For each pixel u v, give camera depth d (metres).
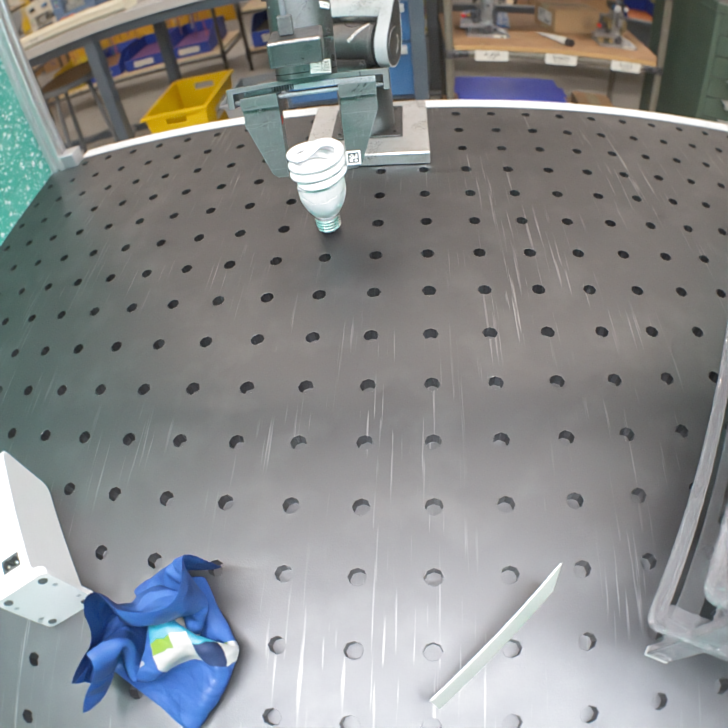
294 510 0.379
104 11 1.293
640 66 1.430
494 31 1.531
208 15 2.964
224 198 0.603
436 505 0.372
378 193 0.576
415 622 0.313
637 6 2.702
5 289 0.565
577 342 0.429
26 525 0.307
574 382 0.407
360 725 0.275
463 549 0.339
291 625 0.318
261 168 0.635
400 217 0.545
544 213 0.533
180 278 0.524
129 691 0.290
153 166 0.684
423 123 0.634
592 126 0.647
